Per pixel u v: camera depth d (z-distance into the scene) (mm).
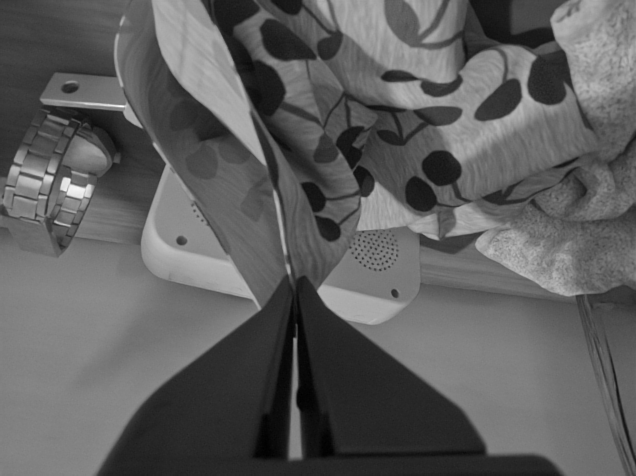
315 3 120
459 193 164
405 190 182
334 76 123
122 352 331
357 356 77
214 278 206
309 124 117
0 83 198
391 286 218
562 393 345
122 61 127
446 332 362
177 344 338
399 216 191
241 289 216
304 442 95
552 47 144
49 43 174
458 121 142
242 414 60
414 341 355
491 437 325
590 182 166
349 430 57
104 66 182
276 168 106
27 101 207
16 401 309
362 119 140
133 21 127
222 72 120
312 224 123
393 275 222
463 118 140
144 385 322
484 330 365
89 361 326
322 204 139
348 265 214
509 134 145
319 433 64
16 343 328
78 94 180
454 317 369
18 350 326
